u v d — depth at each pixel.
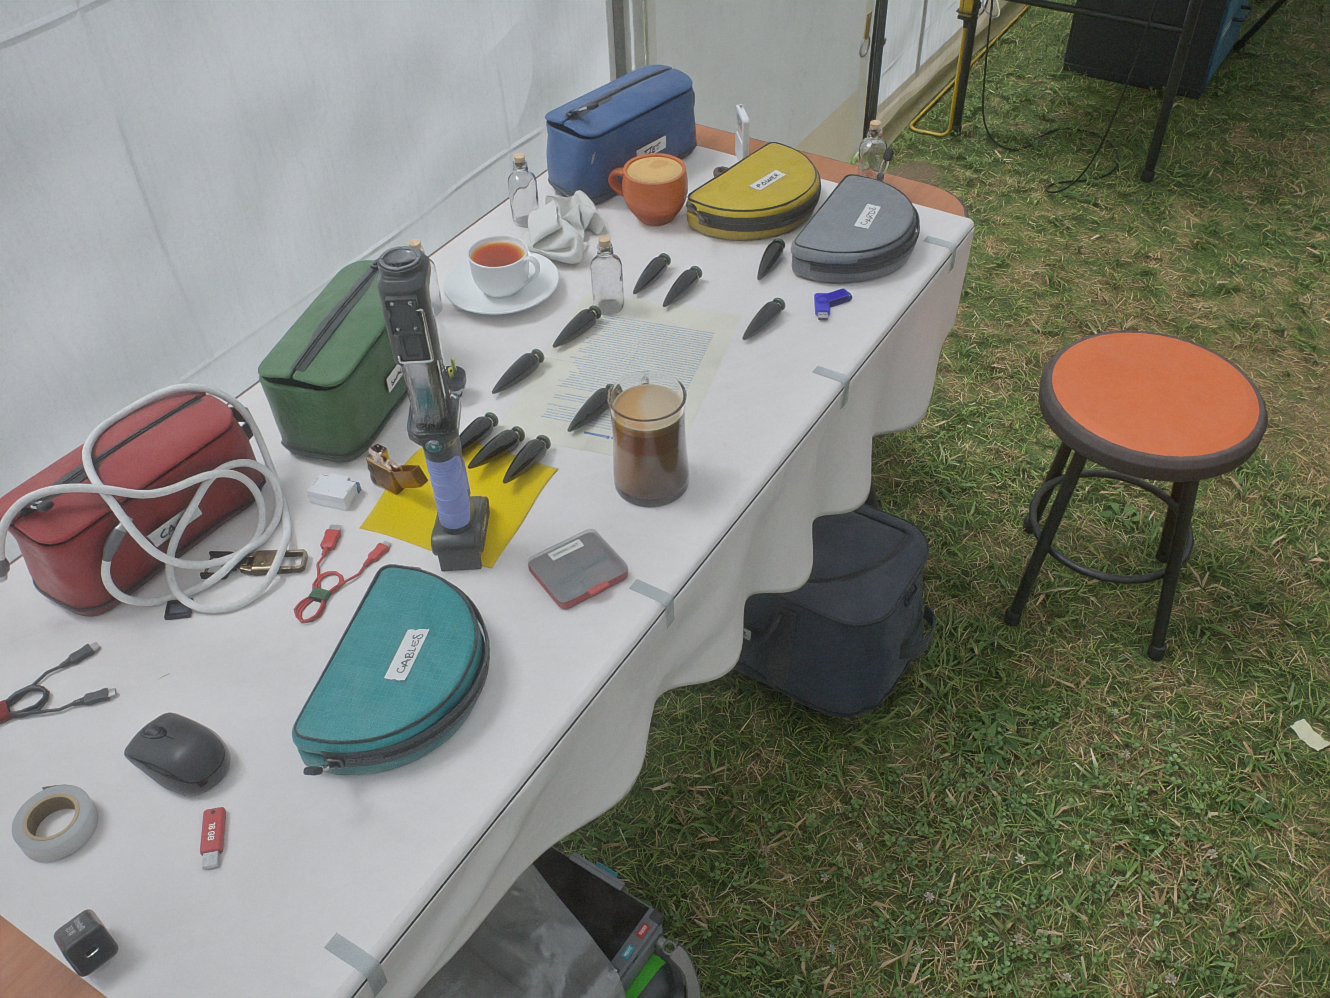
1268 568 2.170
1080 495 2.302
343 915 0.938
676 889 1.745
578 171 1.673
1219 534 2.217
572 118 1.650
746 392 1.397
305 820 1.000
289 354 1.270
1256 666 2.010
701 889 1.725
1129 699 1.969
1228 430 1.755
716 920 1.692
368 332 1.306
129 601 1.157
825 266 1.531
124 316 1.409
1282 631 2.064
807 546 1.463
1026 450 2.419
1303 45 3.765
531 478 1.297
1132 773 1.867
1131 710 1.953
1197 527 2.250
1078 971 1.642
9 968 0.914
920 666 2.029
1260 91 3.543
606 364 1.442
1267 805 1.807
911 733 1.930
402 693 1.029
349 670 1.049
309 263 1.637
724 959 1.667
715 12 2.343
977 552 2.217
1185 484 1.818
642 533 1.234
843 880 1.740
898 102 3.400
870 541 1.894
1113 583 2.154
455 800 1.010
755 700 1.987
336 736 1.000
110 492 1.113
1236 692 1.973
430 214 1.819
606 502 1.269
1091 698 1.972
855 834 1.802
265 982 0.900
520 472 1.280
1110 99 3.530
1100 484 2.341
